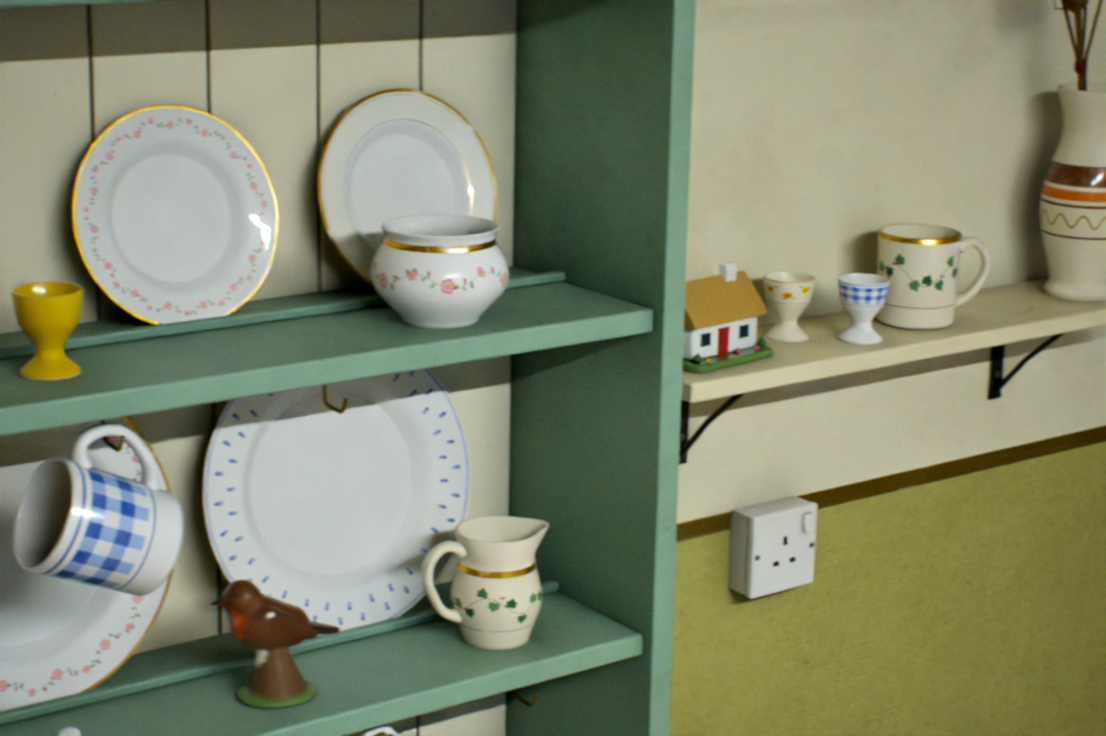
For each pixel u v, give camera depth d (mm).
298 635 1624
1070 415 2426
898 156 2169
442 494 1826
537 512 1891
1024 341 2350
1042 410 2395
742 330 1964
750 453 2135
